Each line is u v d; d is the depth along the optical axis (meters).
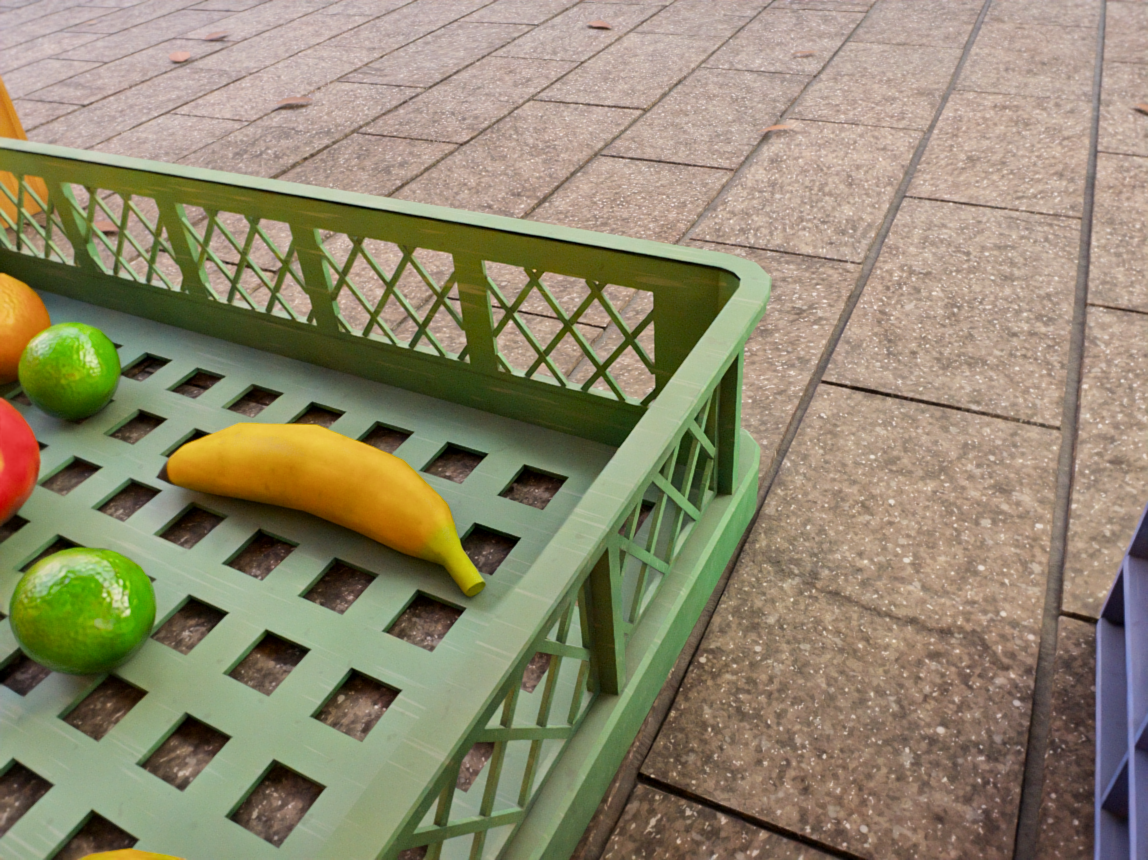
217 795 0.298
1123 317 0.495
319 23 1.182
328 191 0.432
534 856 0.251
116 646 0.323
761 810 0.288
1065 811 0.280
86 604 0.319
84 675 0.329
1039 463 0.408
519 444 0.435
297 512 0.407
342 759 0.306
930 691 0.318
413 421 0.456
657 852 0.280
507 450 0.432
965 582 0.357
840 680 0.325
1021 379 0.457
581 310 0.390
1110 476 0.397
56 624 0.316
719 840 0.281
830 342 0.503
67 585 0.321
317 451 0.384
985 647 0.331
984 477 0.403
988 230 0.588
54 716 0.328
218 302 0.514
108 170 0.493
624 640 0.302
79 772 0.308
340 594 0.376
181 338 0.539
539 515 0.394
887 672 0.326
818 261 0.570
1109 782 0.271
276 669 0.347
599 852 0.284
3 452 0.378
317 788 0.305
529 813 0.260
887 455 0.420
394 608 0.358
